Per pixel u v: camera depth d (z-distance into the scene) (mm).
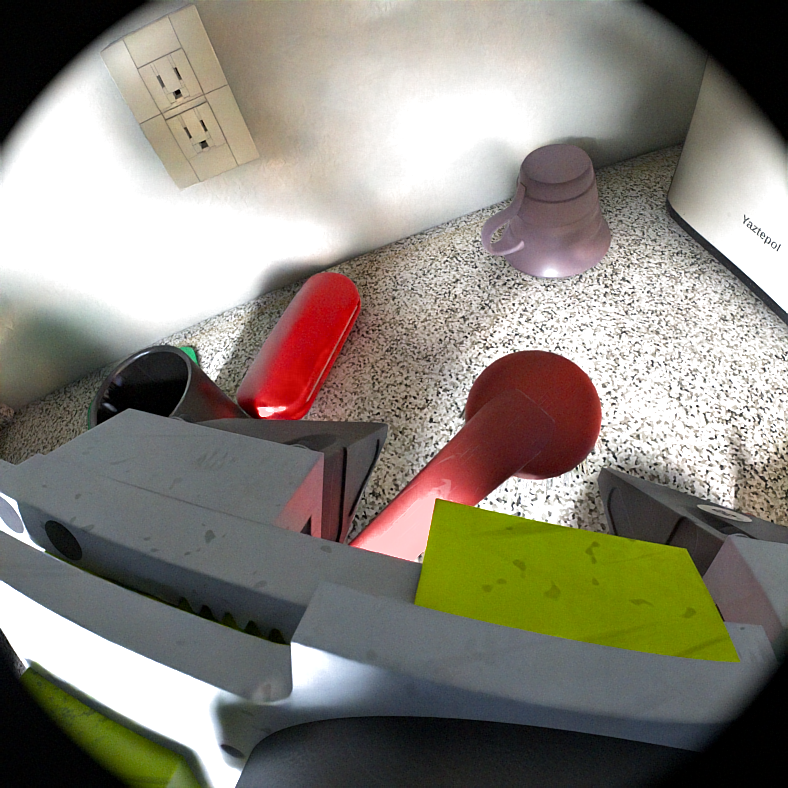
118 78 228
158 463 63
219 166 301
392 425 328
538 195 327
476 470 115
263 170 346
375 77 317
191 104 260
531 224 350
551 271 373
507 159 419
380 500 297
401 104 341
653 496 91
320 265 445
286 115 318
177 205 342
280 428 95
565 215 331
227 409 293
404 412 332
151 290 395
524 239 368
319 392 359
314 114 324
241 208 366
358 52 297
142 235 350
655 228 392
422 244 440
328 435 97
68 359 415
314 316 352
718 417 279
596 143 436
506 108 373
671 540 79
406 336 375
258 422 97
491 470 114
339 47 290
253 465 66
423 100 344
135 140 289
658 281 355
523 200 340
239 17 250
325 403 352
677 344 318
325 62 295
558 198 321
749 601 52
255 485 61
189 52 234
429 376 346
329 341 347
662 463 271
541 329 351
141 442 68
